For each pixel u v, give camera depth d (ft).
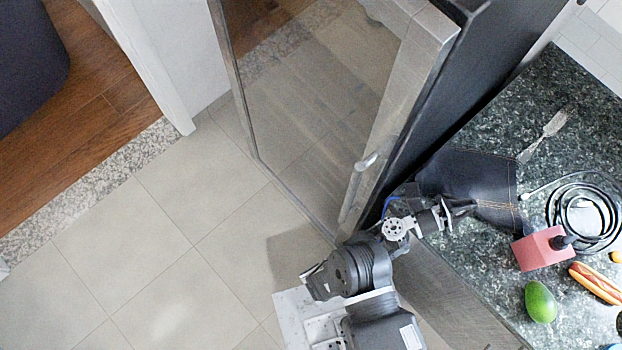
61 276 6.693
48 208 6.996
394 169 3.702
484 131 4.282
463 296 4.480
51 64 6.804
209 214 7.030
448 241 3.957
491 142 4.250
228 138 7.419
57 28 7.971
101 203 7.041
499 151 4.224
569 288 3.859
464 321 5.012
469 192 4.028
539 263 3.584
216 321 6.557
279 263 6.830
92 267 6.744
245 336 6.505
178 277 6.732
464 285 3.973
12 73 6.320
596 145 4.267
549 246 3.523
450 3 1.914
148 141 7.370
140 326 6.511
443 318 5.604
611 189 4.138
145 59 5.380
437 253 3.959
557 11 3.672
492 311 3.869
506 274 3.882
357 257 2.875
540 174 4.165
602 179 4.166
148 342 6.448
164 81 5.944
